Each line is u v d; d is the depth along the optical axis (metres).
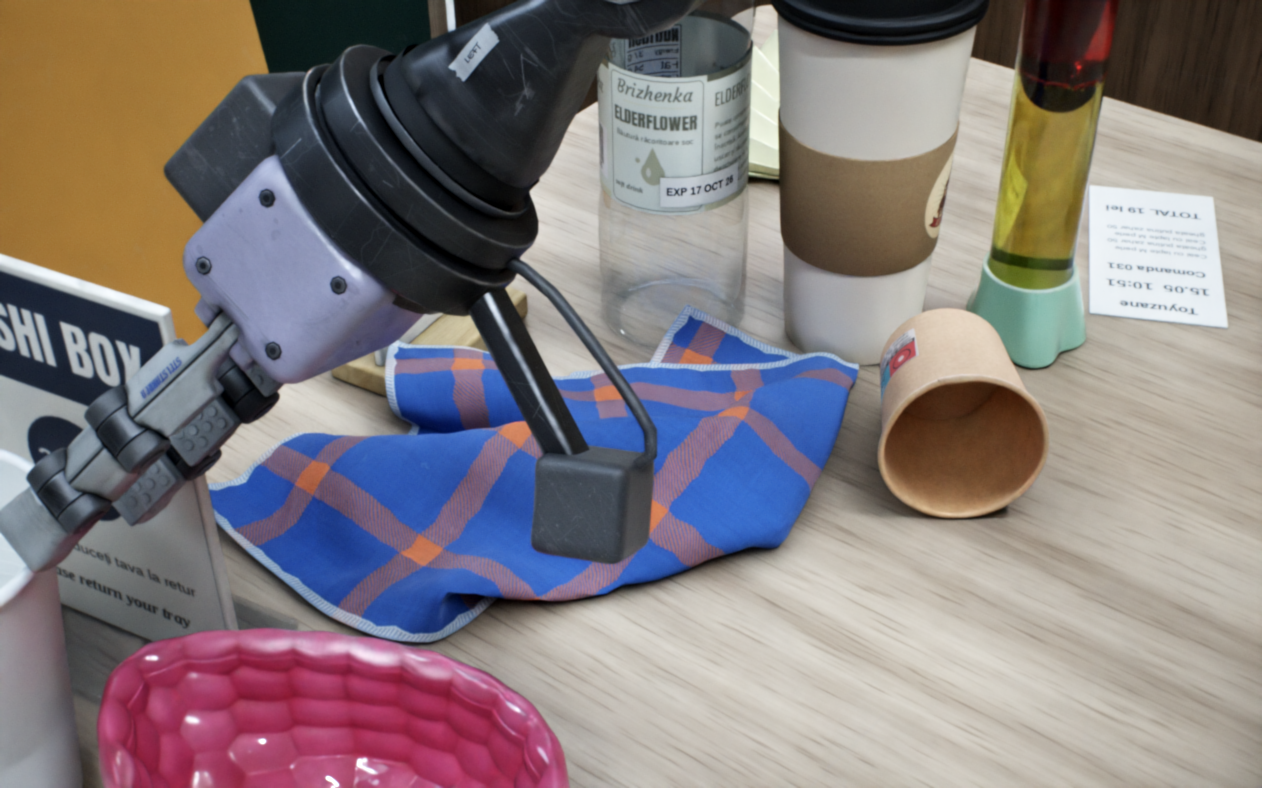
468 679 0.490
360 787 0.514
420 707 0.502
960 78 0.634
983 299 0.700
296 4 1.174
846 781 0.531
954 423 0.671
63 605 0.597
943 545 0.616
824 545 0.617
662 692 0.561
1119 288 0.746
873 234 0.659
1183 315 0.729
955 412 0.672
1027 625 0.584
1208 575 0.602
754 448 0.618
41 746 0.489
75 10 0.990
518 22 0.367
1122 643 0.576
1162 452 0.657
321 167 0.380
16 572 0.508
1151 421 0.673
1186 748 0.540
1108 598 0.594
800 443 0.637
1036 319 0.691
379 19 1.247
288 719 0.515
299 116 0.386
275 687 0.510
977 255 0.770
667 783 0.531
